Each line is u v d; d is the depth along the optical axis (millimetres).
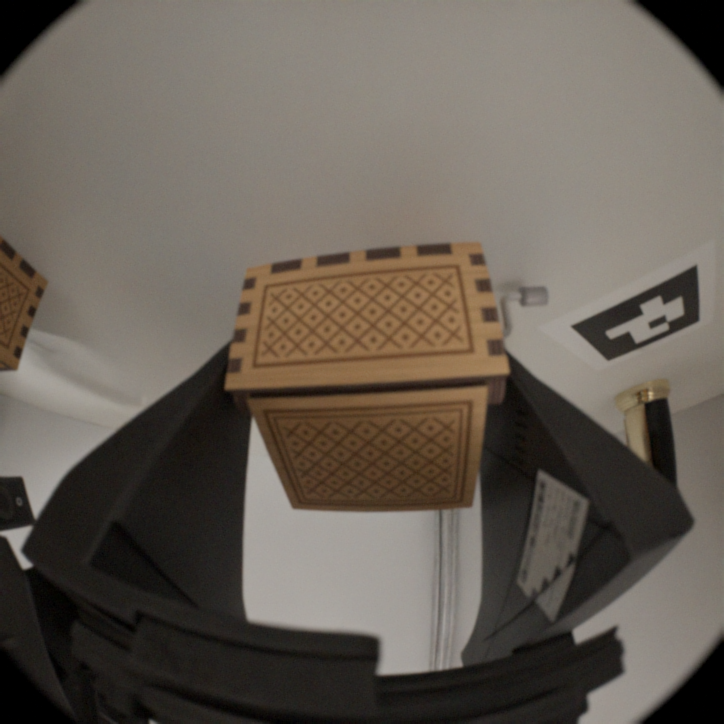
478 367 66
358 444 80
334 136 52
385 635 518
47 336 121
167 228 71
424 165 58
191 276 91
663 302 91
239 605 75
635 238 66
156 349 140
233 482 81
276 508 508
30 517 99
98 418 330
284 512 513
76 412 311
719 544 181
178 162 53
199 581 57
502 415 76
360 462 83
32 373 179
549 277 89
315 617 465
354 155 56
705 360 146
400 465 82
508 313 81
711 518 219
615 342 128
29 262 69
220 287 98
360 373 71
